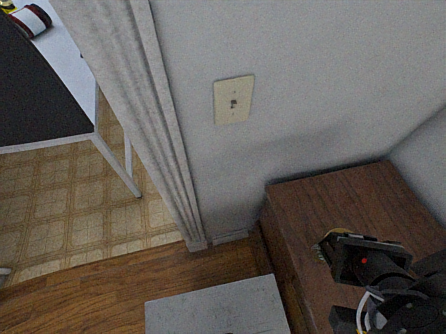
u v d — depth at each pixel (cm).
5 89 78.2
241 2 33.0
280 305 63.6
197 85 43.1
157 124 47.1
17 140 96.2
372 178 84.5
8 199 166.4
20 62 72.1
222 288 65.5
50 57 123.9
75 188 170.0
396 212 78.6
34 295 139.2
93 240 152.6
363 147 81.9
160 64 36.0
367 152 86.3
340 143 75.5
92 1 27.9
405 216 78.0
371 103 60.8
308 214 78.3
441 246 74.0
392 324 27.5
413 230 76.0
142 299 136.8
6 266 146.8
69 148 186.2
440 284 28.5
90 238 153.2
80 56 123.0
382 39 44.4
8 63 72.0
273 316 62.4
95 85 114.9
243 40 37.8
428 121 75.3
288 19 36.7
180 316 62.4
